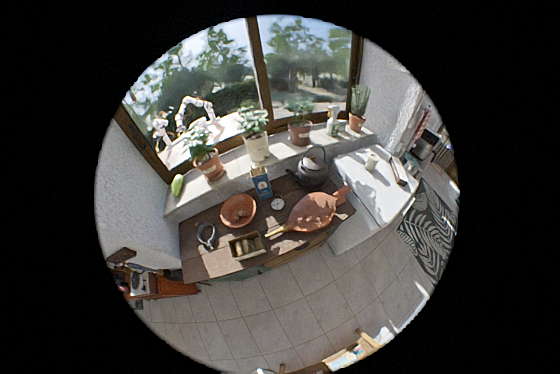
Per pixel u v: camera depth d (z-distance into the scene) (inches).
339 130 27.15
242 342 25.38
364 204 20.69
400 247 37.12
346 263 40.60
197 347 21.29
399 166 19.52
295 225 19.34
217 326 29.28
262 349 23.49
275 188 25.40
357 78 19.94
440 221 34.51
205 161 19.37
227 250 19.35
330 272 39.97
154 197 18.13
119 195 9.03
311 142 25.14
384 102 18.53
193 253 19.24
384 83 14.94
